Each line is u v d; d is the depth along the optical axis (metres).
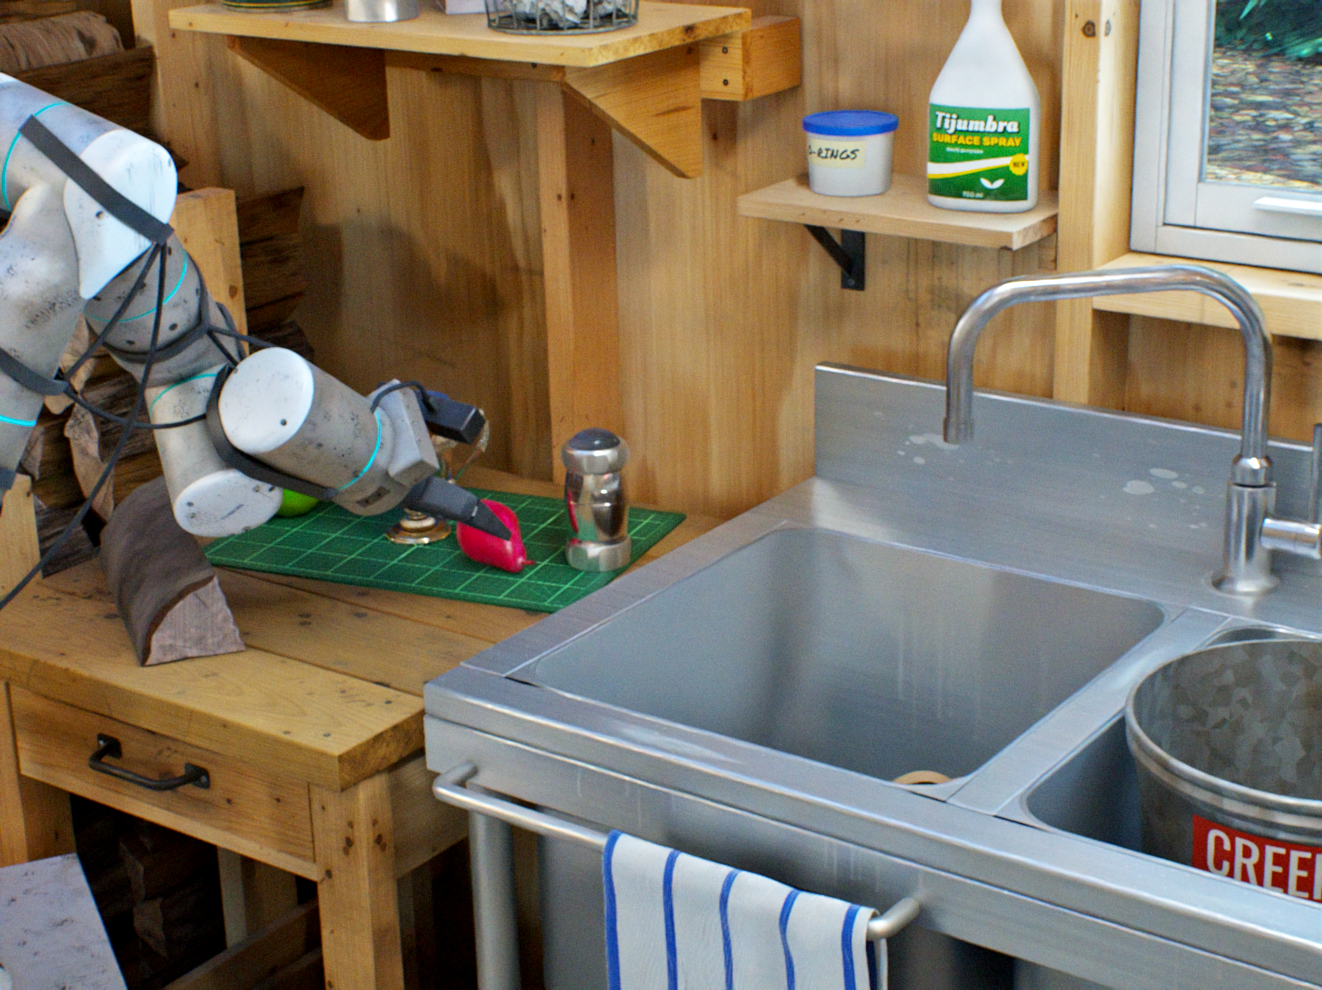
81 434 2.570
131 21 2.976
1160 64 2.157
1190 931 1.562
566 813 1.952
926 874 1.681
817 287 2.474
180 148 2.894
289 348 2.773
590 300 2.595
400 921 2.926
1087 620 2.108
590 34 2.182
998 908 1.651
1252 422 2.033
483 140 2.688
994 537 2.223
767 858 1.766
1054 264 2.202
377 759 2.043
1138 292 1.977
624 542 2.381
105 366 2.555
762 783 1.751
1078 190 2.164
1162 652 1.957
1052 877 1.616
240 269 2.603
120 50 2.810
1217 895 1.574
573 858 1.963
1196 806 1.696
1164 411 2.276
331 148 2.834
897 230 2.191
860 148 2.253
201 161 2.926
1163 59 2.155
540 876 2.008
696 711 2.195
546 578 2.364
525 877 3.005
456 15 2.326
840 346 2.478
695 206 2.537
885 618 2.241
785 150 2.448
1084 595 2.102
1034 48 2.246
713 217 2.527
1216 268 2.169
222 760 2.142
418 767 2.111
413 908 2.906
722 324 2.562
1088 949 1.616
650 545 2.445
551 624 2.050
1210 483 2.143
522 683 1.972
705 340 2.582
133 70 2.806
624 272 2.622
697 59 2.341
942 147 2.187
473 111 2.684
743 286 2.530
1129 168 2.206
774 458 2.573
